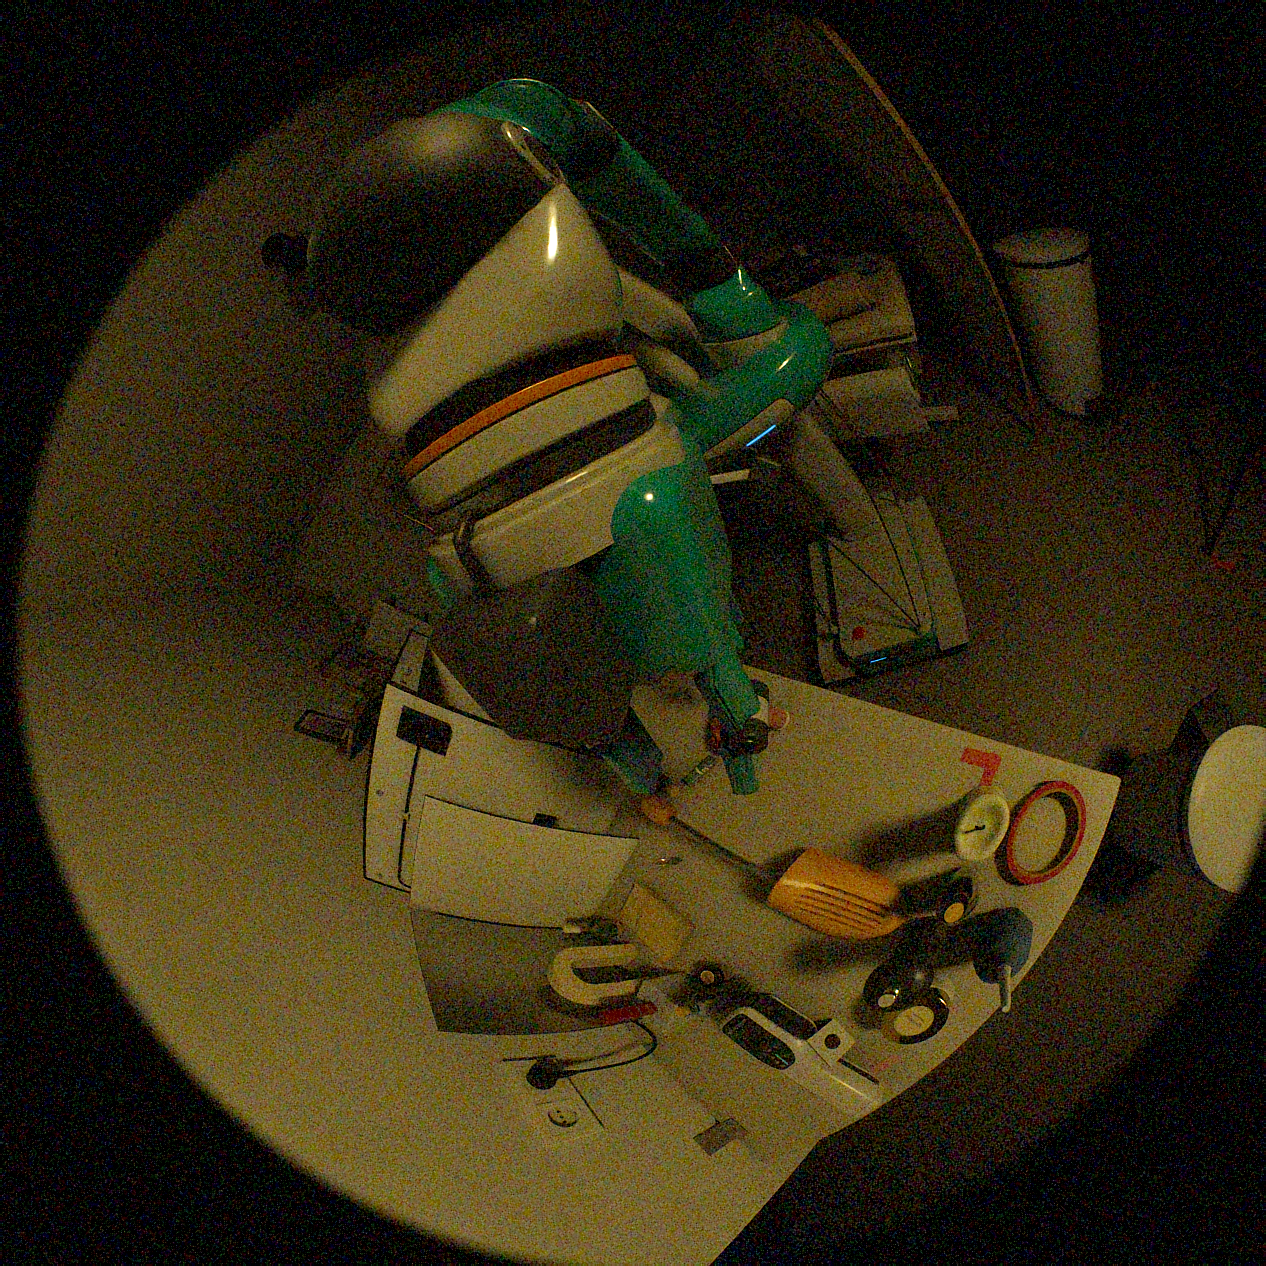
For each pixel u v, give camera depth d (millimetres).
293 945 127
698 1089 164
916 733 285
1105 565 345
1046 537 575
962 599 855
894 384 668
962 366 878
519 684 69
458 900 382
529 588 65
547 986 312
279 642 923
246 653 638
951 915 114
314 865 312
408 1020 155
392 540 2224
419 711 406
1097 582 378
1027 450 623
